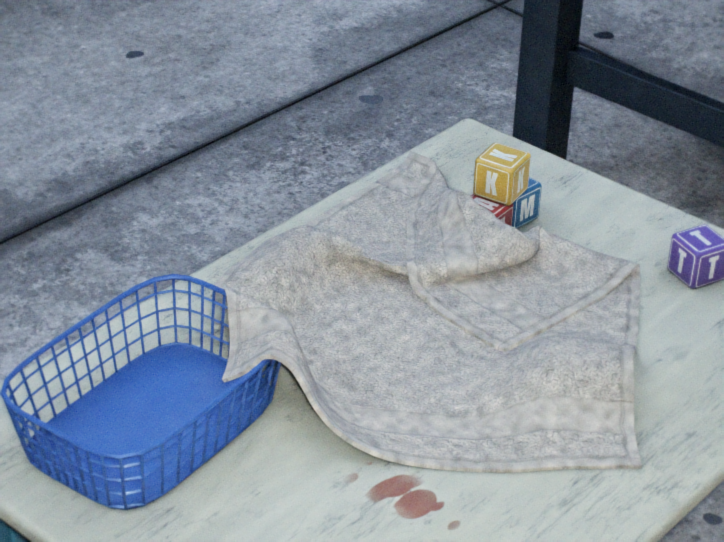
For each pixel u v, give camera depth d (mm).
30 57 3116
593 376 1474
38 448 1438
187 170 2793
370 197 1790
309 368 1466
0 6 3292
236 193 2737
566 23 2584
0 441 1451
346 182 2774
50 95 2996
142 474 1355
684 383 1542
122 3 3317
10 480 1410
